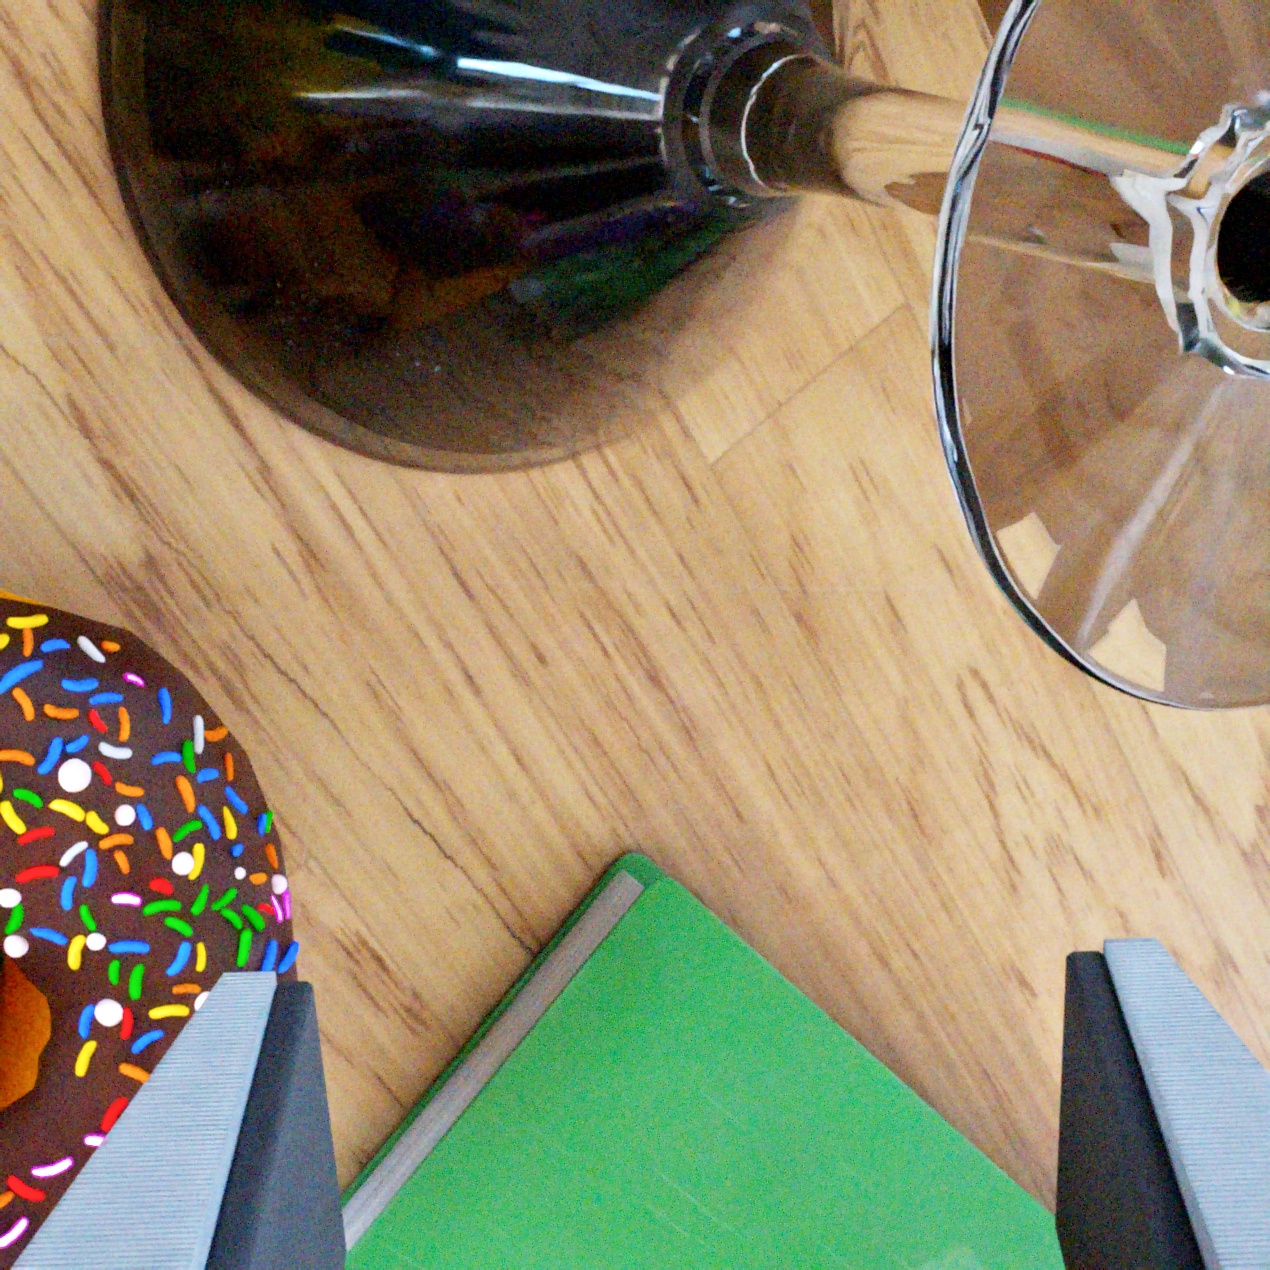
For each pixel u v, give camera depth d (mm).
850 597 377
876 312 361
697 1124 381
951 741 397
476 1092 359
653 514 353
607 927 362
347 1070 358
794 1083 388
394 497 331
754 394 355
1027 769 408
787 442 361
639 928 362
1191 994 116
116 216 298
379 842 348
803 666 376
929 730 394
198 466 315
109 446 308
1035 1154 441
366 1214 359
